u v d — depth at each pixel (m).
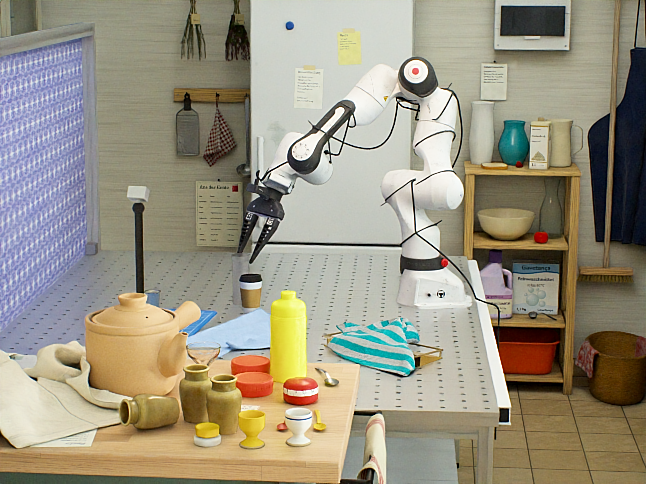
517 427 5.356
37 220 4.178
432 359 3.541
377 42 5.177
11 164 3.890
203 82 5.920
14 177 3.922
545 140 5.606
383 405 3.195
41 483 2.525
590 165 5.847
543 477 4.838
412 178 4.074
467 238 5.668
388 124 5.232
